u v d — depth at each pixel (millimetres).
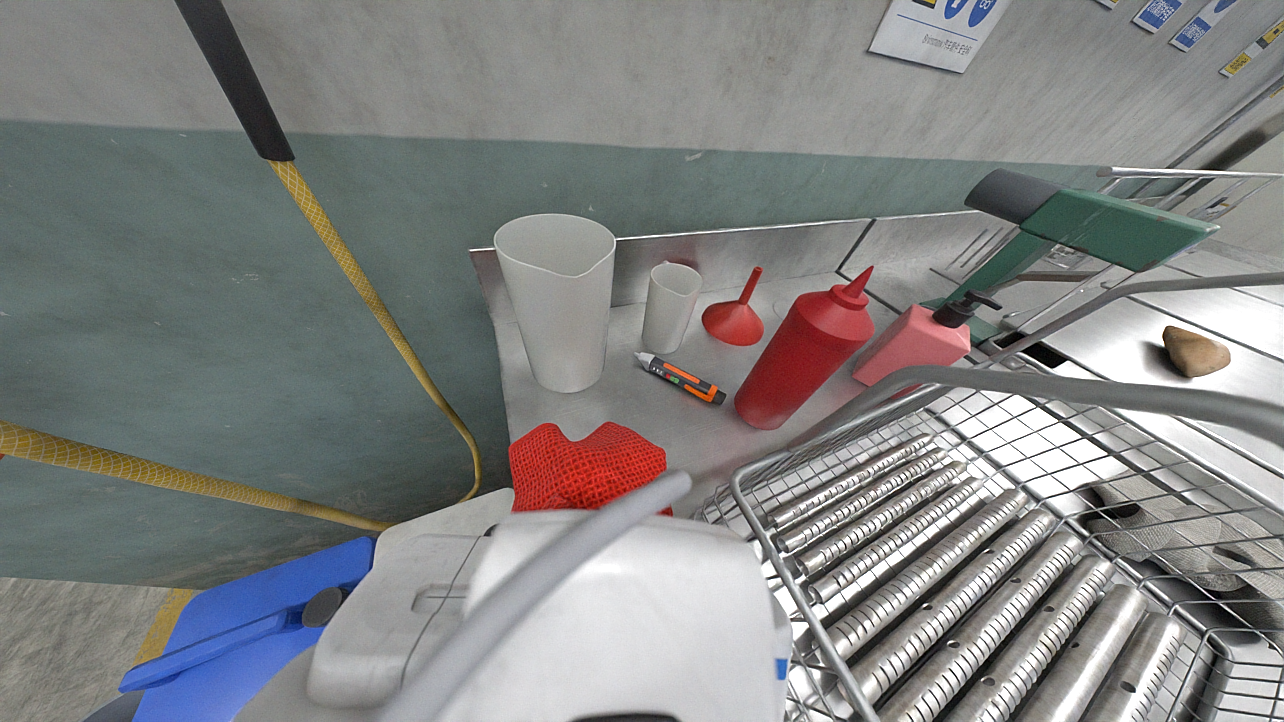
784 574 177
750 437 399
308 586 556
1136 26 668
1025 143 828
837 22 430
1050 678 250
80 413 416
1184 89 952
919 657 263
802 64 452
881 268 827
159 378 422
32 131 253
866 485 370
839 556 305
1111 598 296
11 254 295
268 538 790
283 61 275
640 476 308
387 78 306
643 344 500
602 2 326
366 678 91
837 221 636
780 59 436
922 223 771
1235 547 333
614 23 342
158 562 693
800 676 246
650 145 452
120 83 252
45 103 246
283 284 399
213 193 317
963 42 525
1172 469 446
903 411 386
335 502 790
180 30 246
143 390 425
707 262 569
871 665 237
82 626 785
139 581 715
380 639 99
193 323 392
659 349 496
